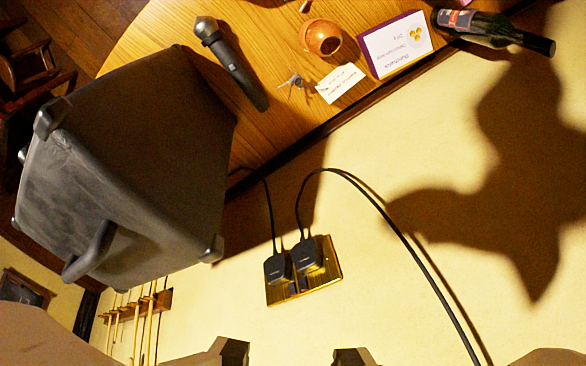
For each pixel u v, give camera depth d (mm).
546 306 104
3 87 475
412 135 373
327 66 441
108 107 150
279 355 267
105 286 1003
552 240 133
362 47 405
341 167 442
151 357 407
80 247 180
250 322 336
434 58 443
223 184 291
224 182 298
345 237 339
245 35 376
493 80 304
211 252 206
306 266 315
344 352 70
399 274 251
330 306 280
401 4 355
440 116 353
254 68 424
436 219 261
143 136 184
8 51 585
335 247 339
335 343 239
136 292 683
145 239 181
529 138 210
